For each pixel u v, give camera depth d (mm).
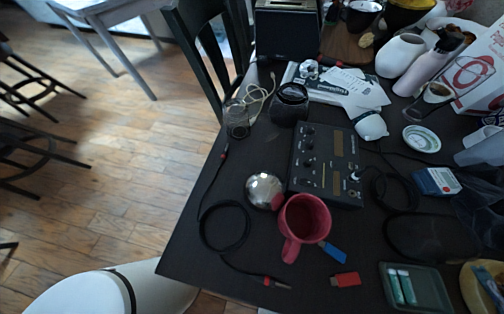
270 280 274
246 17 875
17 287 877
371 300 270
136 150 1327
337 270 292
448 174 363
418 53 482
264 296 273
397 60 504
